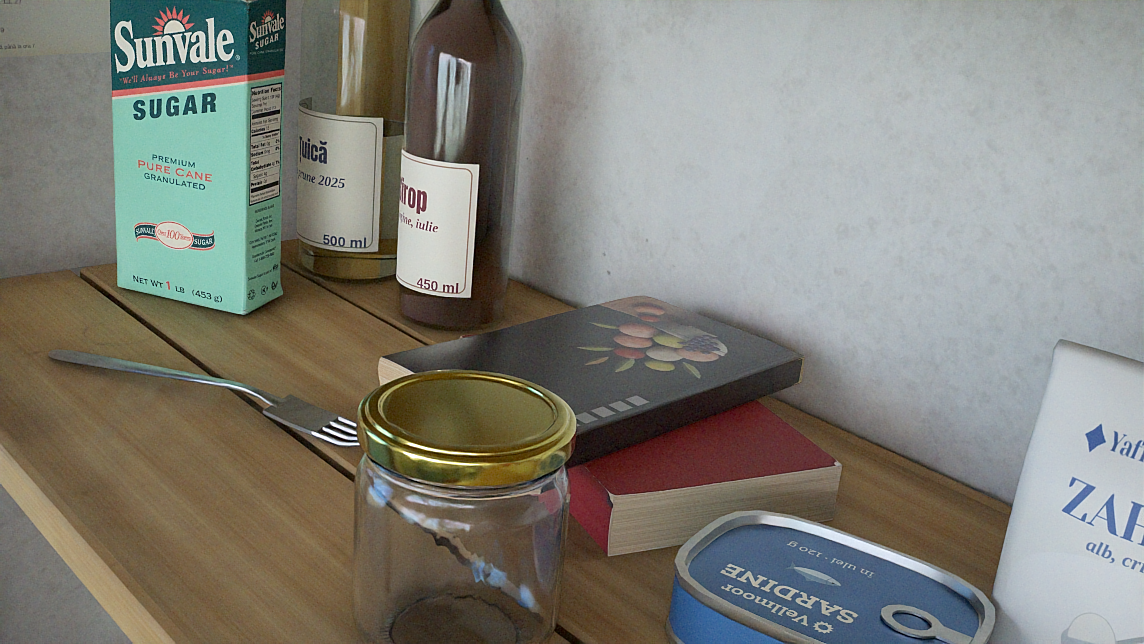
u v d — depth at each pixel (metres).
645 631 0.433
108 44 0.774
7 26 0.729
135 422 0.550
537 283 0.797
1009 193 0.540
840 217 0.611
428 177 0.665
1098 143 0.506
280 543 0.466
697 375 0.555
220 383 0.572
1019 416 0.554
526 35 0.765
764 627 0.393
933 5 0.553
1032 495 0.401
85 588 0.887
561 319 0.607
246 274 0.676
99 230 0.810
